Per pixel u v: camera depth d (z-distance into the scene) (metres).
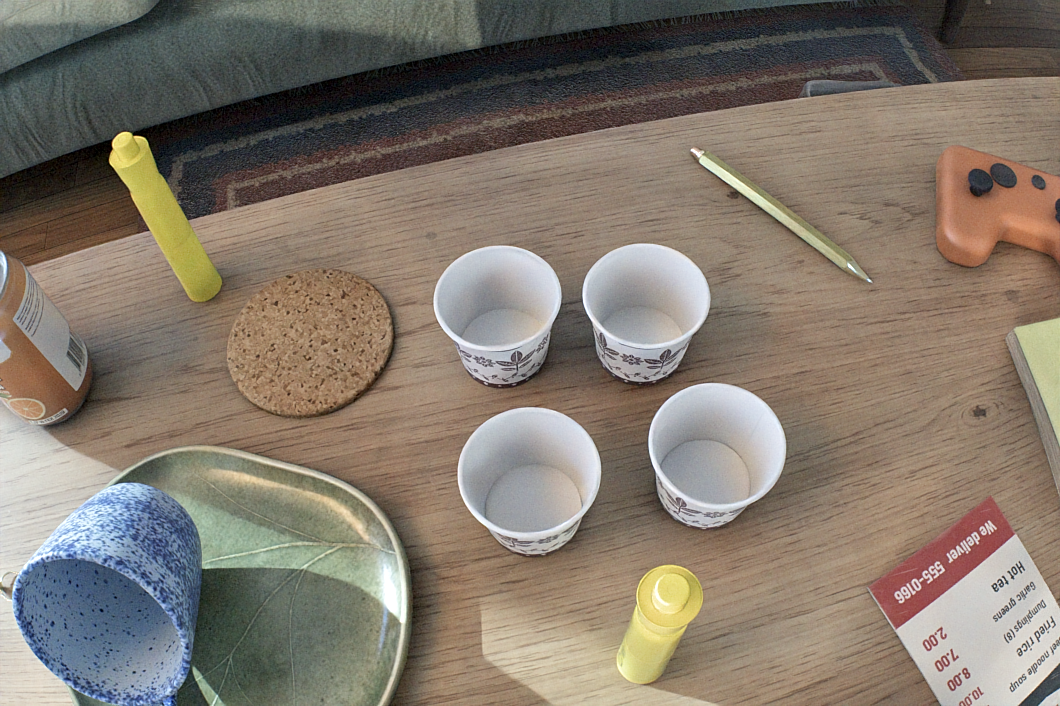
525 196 0.549
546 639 0.408
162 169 1.184
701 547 0.427
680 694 0.390
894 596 0.403
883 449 0.448
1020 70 1.240
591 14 1.056
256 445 0.469
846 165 0.552
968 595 0.399
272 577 0.420
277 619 0.409
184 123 1.240
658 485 0.423
